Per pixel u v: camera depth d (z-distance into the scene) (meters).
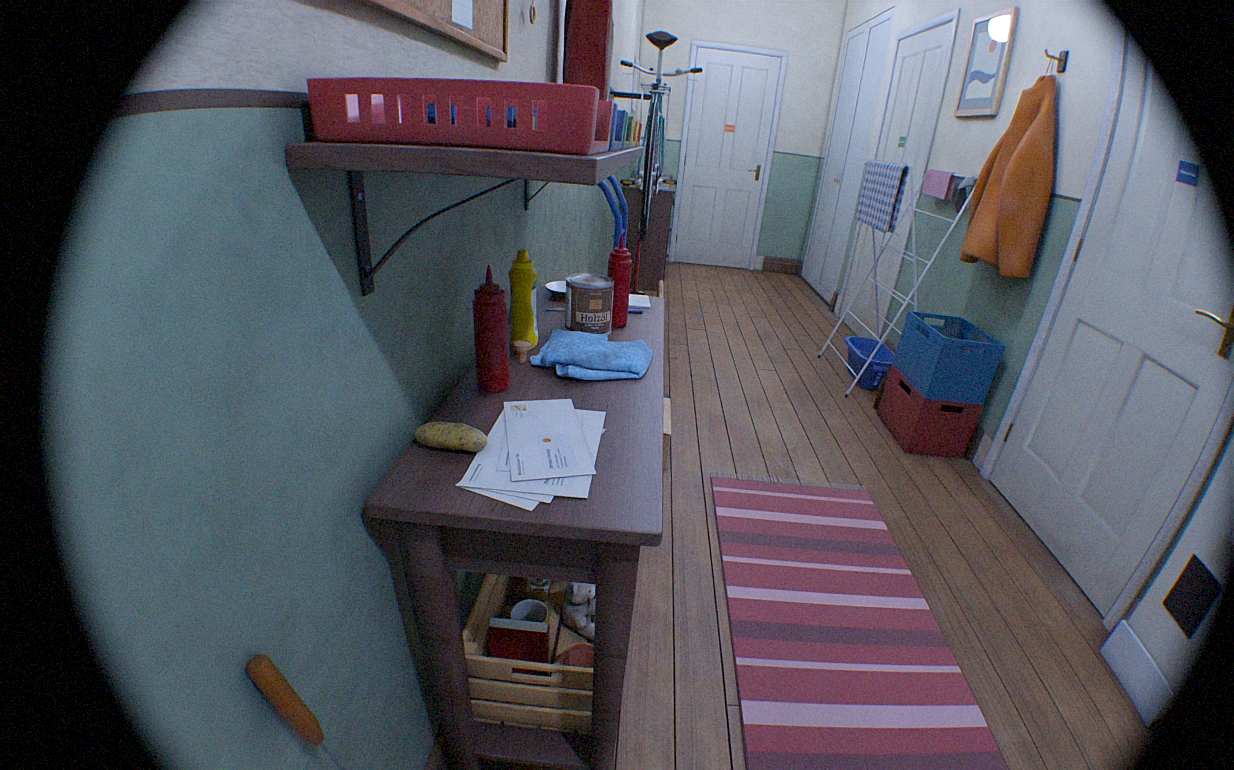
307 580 0.528
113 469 0.290
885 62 3.743
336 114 0.428
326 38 0.454
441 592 0.702
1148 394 1.494
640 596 1.555
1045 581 1.726
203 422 0.372
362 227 0.570
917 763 1.135
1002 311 2.302
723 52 4.903
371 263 0.600
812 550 1.793
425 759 0.905
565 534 0.616
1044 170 1.943
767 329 3.970
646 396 0.930
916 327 2.461
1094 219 1.753
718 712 1.244
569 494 0.655
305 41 0.425
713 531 1.846
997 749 1.163
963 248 2.269
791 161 5.334
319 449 0.538
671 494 2.033
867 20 4.120
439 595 0.705
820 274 5.046
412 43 0.625
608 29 1.421
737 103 5.109
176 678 0.342
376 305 0.632
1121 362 1.613
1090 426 1.736
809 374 3.239
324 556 0.559
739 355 3.424
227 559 0.406
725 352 3.449
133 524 0.307
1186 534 1.206
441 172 0.433
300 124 0.442
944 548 1.861
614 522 0.621
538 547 0.679
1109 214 1.678
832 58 4.877
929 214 2.782
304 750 0.520
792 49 4.861
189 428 0.358
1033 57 2.070
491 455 0.716
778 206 5.541
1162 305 1.445
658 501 0.664
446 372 0.890
